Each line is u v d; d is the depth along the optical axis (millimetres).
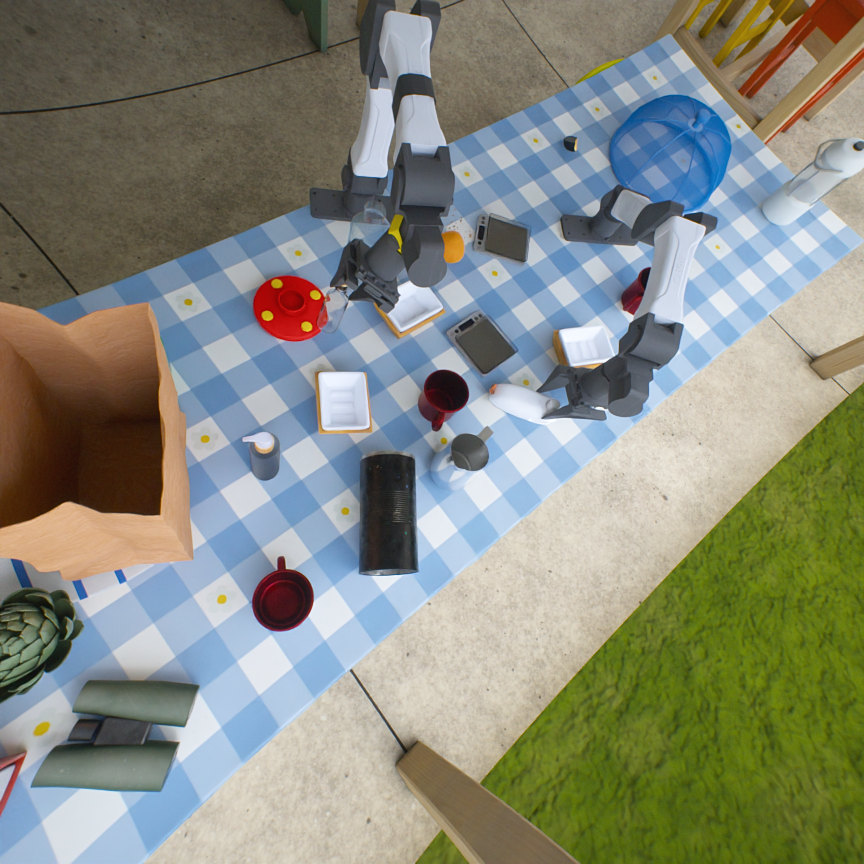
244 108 2164
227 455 972
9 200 1810
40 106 1942
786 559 2155
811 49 2940
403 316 1134
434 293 1202
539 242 1328
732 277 1454
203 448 966
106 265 1817
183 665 854
